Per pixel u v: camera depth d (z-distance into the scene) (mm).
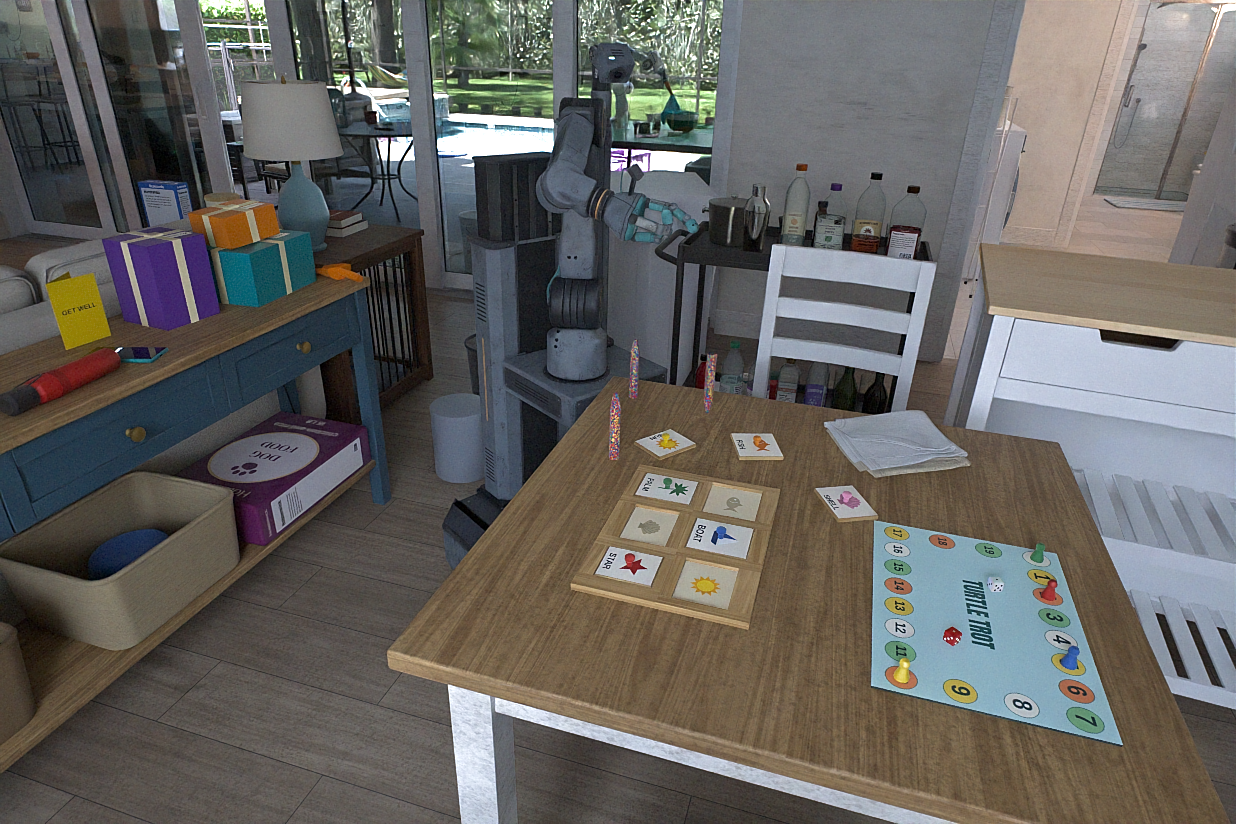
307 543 2339
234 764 1628
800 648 934
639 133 6473
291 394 2472
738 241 2550
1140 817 739
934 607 1005
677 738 824
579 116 1538
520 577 1041
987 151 3410
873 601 1013
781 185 3732
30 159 7960
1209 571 1611
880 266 1915
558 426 2103
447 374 3539
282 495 2062
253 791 1572
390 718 1750
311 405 2694
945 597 1024
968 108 3362
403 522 2455
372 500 2565
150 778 1592
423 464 2790
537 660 903
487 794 1052
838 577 1062
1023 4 3150
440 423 2586
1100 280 1728
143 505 2004
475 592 1010
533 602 996
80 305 1677
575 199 1401
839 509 1205
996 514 1219
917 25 3290
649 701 852
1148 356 1473
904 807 769
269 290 1991
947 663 914
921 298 1888
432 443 2936
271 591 2134
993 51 3235
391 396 3192
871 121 3498
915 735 820
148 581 1686
